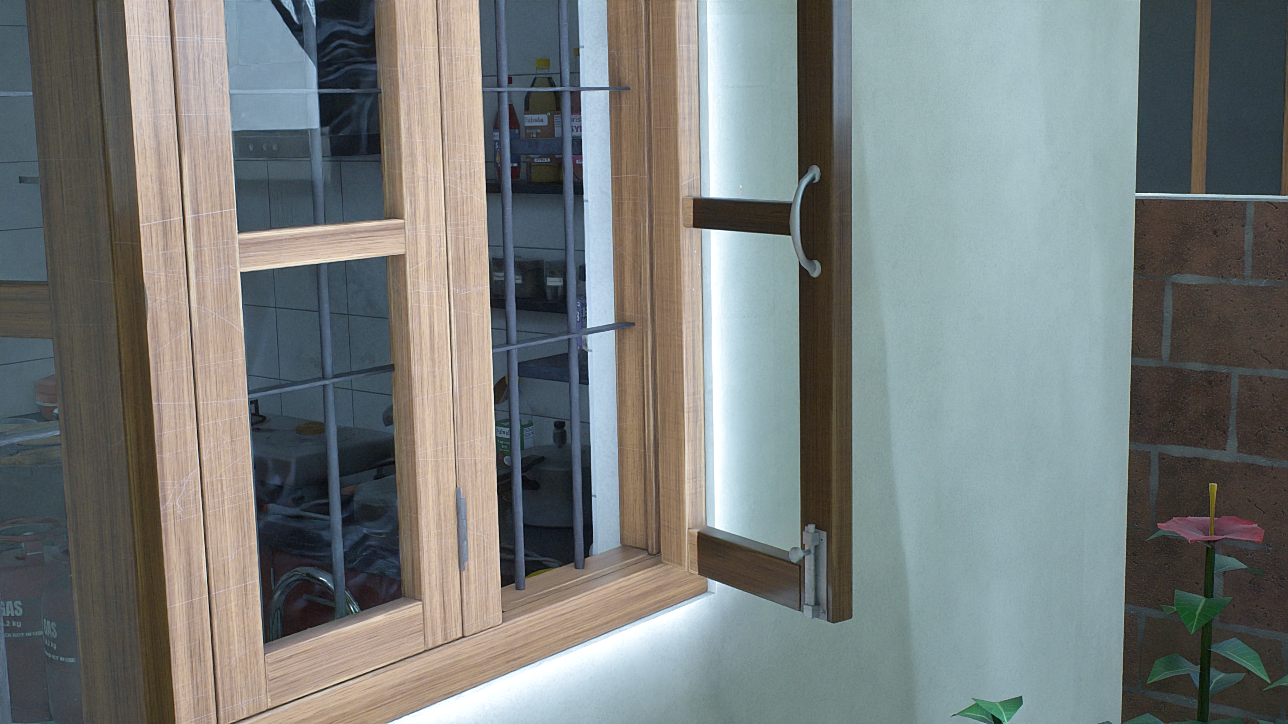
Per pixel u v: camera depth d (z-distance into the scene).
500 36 1.789
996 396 2.643
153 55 1.365
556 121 3.533
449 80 1.637
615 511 2.154
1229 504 3.455
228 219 1.439
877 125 2.279
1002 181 2.596
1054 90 2.719
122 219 1.020
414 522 1.662
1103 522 3.040
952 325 2.503
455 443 1.690
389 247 1.596
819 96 1.660
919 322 2.421
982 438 2.616
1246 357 3.388
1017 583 2.766
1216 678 1.588
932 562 2.517
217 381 1.445
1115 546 3.096
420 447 1.648
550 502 3.382
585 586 1.900
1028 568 2.796
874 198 2.289
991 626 2.700
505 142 1.808
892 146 2.316
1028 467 2.762
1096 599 3.045
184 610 1.437
